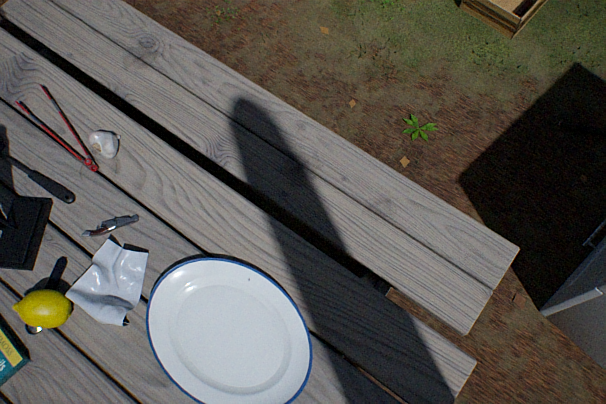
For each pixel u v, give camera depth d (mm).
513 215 1812
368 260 1328
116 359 954
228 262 993
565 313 1552
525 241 1774
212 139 1479
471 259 1320
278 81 2060
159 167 1104
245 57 2110
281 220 1834
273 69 2083
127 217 1051
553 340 1647
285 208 1391
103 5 1684
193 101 1531
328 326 965
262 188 1415
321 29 2146
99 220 1062
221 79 1557
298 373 914
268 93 1533
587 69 2032
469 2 2106
